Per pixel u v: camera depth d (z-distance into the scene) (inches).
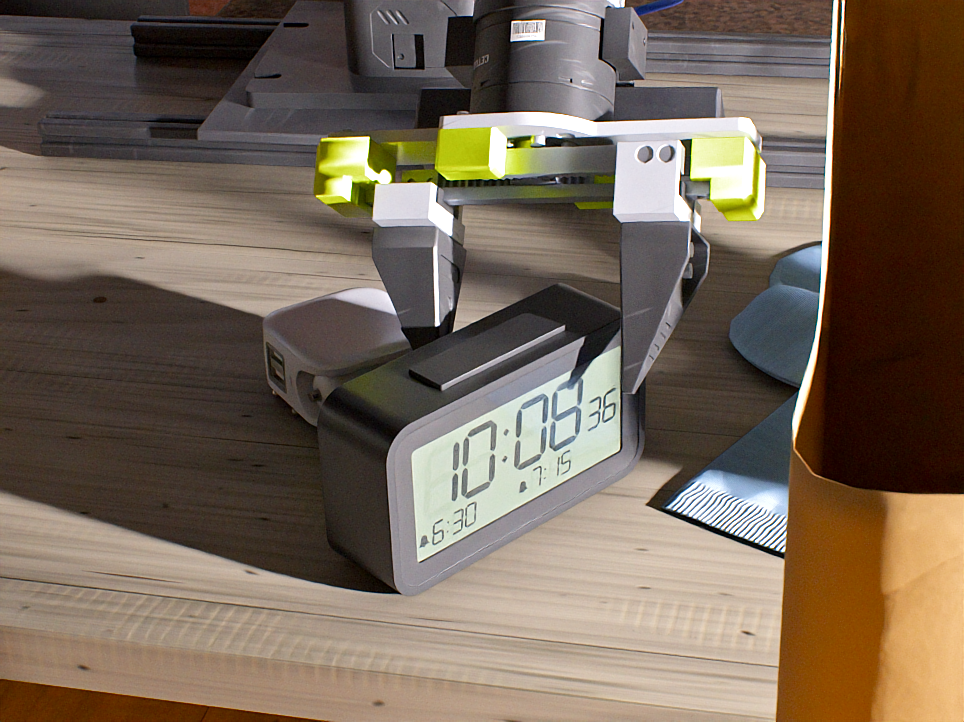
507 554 28.39
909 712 10.33
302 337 31.65
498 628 26.87
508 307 29.00
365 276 36.31
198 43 46.50
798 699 10.57
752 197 27.52
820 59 43.96
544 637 26.66
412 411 26.48
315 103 40.75
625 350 27.82
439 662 26.26
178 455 31.06
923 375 18.43
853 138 17.38
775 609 27.02
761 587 27.48
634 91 30.76
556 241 37.33
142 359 33.84
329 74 41.53
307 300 32.90
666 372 32.84
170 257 37.29
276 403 32.38
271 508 29.65
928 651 10.13
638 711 25.44
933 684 10.23
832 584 10.07
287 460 30.82
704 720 25.27
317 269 36.63
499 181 29.20
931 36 16.84
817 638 10.29
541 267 36.39
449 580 27.88
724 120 27.32
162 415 32.16
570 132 27.86
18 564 28.57
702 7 134.53
